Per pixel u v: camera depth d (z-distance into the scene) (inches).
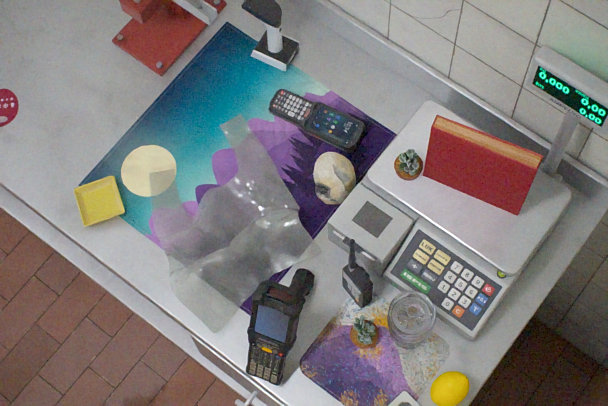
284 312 69.67
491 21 71.56
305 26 87.35
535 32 69.14
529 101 76.69
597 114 66.19
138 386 110.64
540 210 75.54
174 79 85.89
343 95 84.85
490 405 108.57
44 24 88.34
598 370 109.51
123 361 111.69
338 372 76.39
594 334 104.27
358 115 84.10
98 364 111.67
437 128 69.18
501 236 74.92
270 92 85.13
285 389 76.19
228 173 82.61
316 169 77.26
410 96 84.60
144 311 105.64
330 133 81.99
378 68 85.64
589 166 78.46
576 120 69.28
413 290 76.71
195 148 83.52
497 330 77.23
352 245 69.55
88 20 88.33
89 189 82.11
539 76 67.13
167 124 84.40
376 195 76.96
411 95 84.63
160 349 112.03
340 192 77.66
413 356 76.62
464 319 75.52
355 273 74.55
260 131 83.87
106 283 106.88
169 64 85.98
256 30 87.38
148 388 110.52
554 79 66.25
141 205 81.88
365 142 83.20
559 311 105.53
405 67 83.71
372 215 76.35
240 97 85.05
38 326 113.46
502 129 81.26
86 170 83.21
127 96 85.53
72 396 110.50
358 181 81.96
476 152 69.55
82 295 114.58
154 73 86.22
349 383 76.06
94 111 85.13
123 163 83.26
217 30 87.52
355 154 82.84
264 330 72.09
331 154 77.37
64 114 85.13
